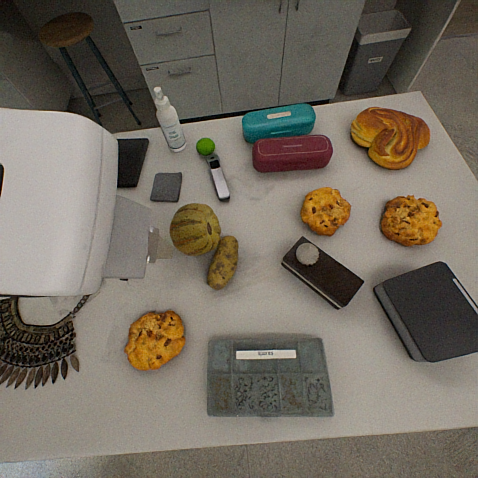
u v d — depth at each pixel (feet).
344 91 6.132
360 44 5.147
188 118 6.106
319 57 4.861
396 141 1.595
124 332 1.383
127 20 4.100
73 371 1.322
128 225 0.565
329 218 1.438
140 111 6.669
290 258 1.330
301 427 1.132
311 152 1.614
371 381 1.181
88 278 0.278
